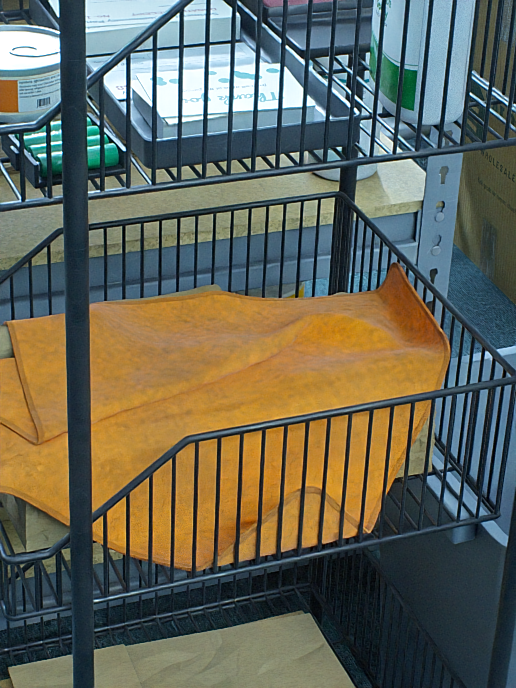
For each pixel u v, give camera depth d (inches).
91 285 62.01
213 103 43.38
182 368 51.13
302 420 46.39
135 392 49.67
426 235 66.16
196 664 61.36
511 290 99.25
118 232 61.99
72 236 40.12
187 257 62.95
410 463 52.52
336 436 50.87
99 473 48.20
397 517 62.79
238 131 42.06
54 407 48.99
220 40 49.39
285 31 40.27
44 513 48.23
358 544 49.60
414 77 44.12
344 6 51.63
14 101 43.73
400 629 60.19
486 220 100.63
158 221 62.90
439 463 58.21
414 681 65.01
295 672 61.30
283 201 58.26
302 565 72.50
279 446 50.15
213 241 58.07
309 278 65.05
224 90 44.17
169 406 50.06
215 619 73.47
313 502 48.28
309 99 43.88
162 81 44.53
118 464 48.40
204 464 49.35
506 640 53.09
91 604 46.07
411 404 47.70
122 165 41.51
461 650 60.05
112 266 61.93
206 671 61.06
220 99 43.63
